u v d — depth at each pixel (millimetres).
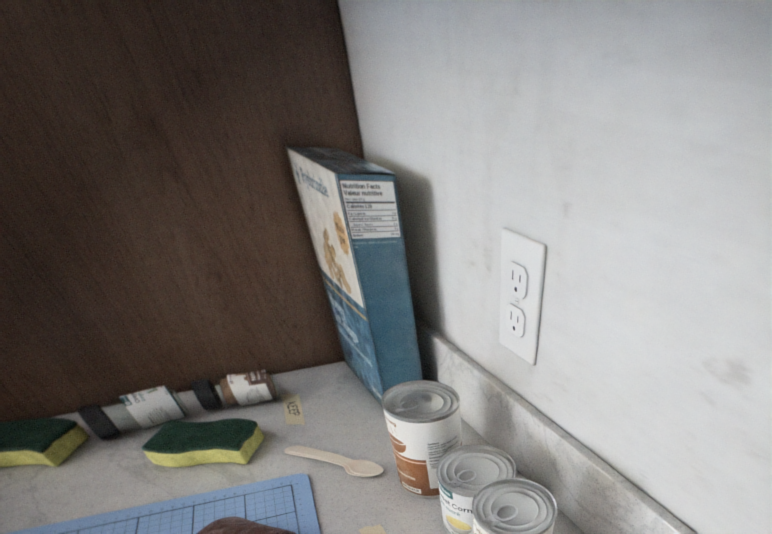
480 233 428
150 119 432
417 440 427
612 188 290
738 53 206
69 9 368
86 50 385
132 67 406
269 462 510
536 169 336
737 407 283
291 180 528
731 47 207
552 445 456
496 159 367
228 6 417
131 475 471
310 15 452
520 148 340
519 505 347
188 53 420
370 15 424
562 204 330
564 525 485
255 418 570
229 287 558
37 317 471
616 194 289
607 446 407
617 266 313
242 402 573
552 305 387
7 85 373
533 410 471
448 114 392
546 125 311
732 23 203
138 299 512
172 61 418
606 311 339
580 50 267
